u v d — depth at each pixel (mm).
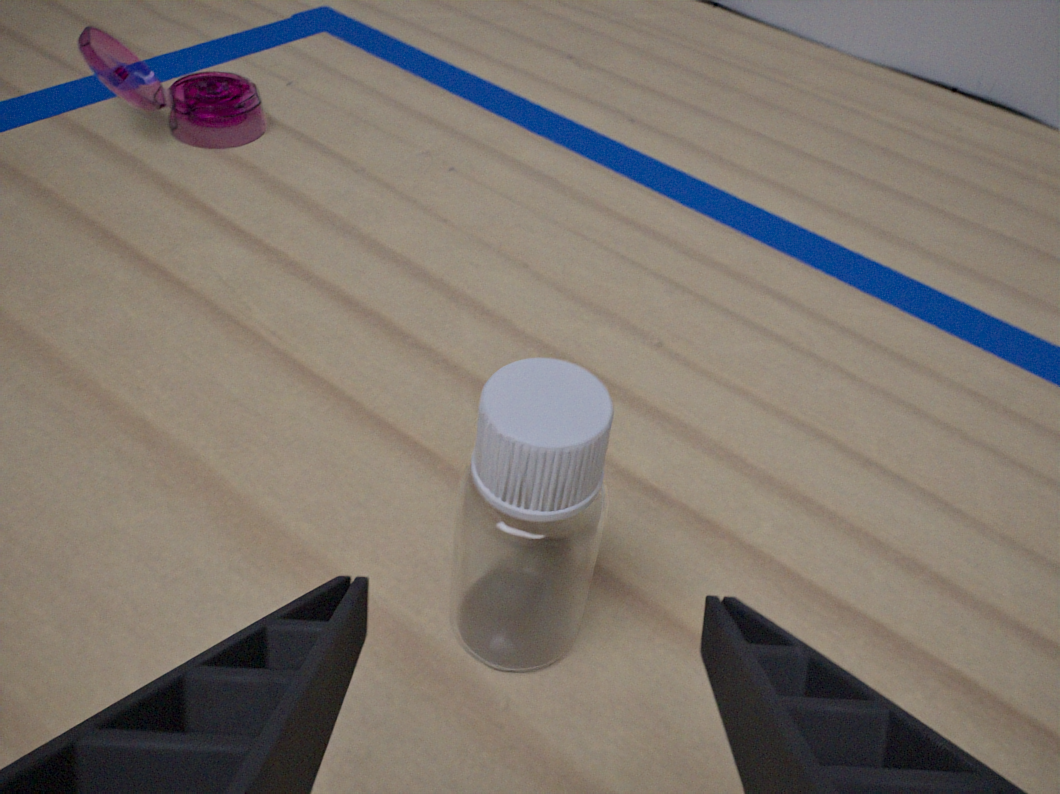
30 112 410
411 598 243
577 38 546
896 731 96
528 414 183
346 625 114
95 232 349
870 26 560
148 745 81
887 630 252
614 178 424
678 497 280
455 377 310
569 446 178
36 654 220
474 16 554
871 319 362
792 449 302
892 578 266
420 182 402
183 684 95
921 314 368
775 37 584
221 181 385
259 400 291
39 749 79
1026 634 256
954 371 343
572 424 183
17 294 317
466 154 426
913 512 286
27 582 234
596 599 249
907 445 309
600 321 342
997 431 320
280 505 261
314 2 543
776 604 254
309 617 119
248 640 106
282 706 89
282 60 479
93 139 399
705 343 339
